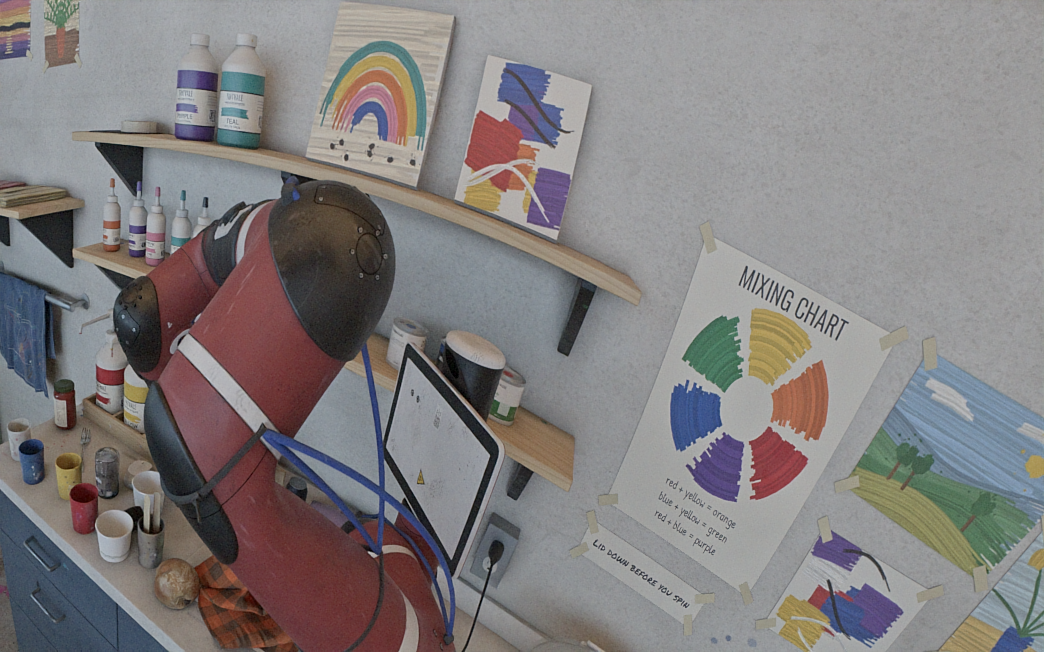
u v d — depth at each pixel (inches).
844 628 19.17
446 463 23.12
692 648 28.75
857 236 14.23
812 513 19.88
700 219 21.03
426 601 22.53
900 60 10.17
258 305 12.52
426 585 23.62
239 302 12.80
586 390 30.65
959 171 9.59
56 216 62.02
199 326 13.57
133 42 47.21
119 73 50.10
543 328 31.67
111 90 51.79
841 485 18.02
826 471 18.67
